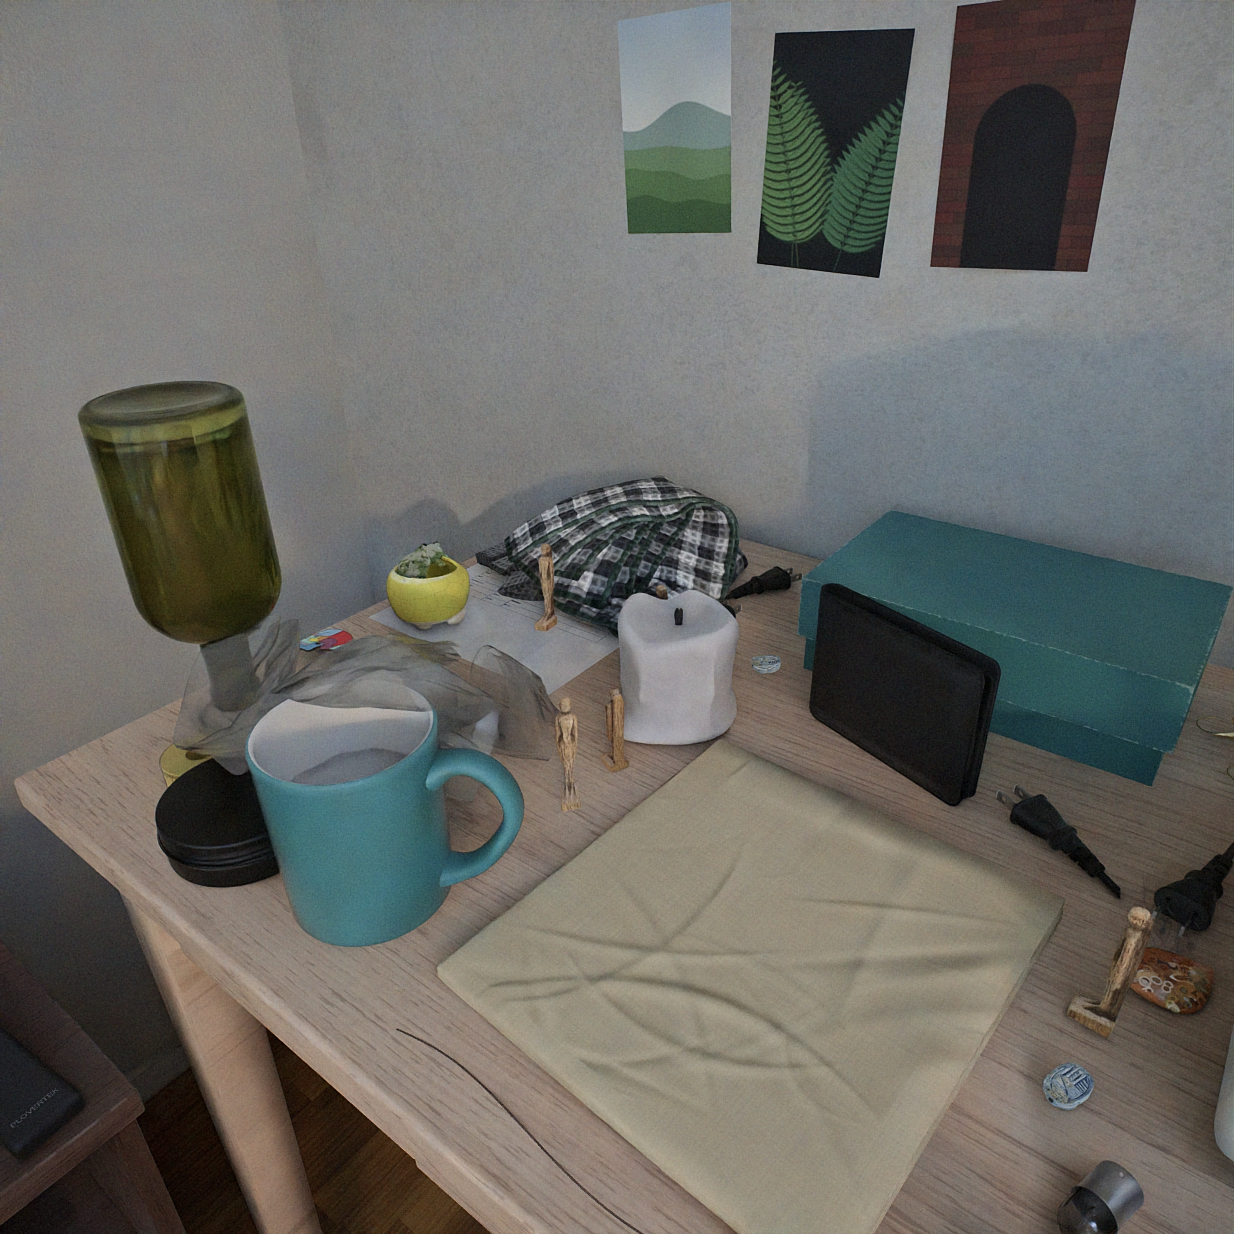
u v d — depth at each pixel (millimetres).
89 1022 1062
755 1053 352
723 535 720
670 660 511
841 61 610
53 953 1002
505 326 891
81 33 785
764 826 464
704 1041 357
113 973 1069
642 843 455
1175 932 413
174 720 577
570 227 799
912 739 496
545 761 532
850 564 598
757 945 399
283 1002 390
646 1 678
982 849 461
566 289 828
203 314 937
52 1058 615
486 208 848
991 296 612
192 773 484
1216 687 585
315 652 648
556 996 377
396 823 387
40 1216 760
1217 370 551
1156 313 559
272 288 988
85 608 925
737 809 475
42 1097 572
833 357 697
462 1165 328
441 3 789
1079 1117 338
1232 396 552
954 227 608
